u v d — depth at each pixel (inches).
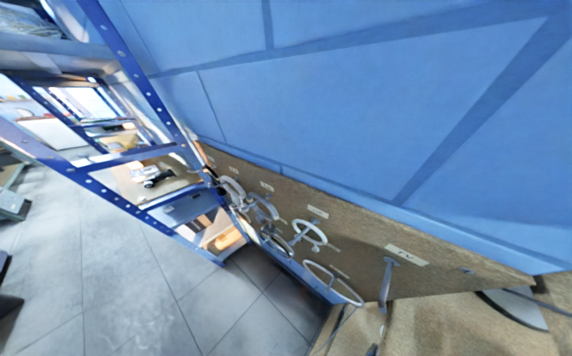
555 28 2.72
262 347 30.83
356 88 5.17
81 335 32.53
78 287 40.49
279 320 34.42
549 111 3.21
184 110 16.26
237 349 30.62
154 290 39.76
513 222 4.75
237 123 11.30
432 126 4.56
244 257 47.44
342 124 6.28
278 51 6.07
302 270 30.75
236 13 6.14
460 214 5.57
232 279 41.95
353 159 7.00
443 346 11.07
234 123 11.57
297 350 30.45
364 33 4.25
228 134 13.36
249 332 32.75
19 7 25.73
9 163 97.98
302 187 10.17
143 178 26.45
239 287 40.24
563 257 4.53
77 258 47.52
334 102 5.92
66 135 132.53
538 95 3.18
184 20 8.13
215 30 7.29
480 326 11.98
